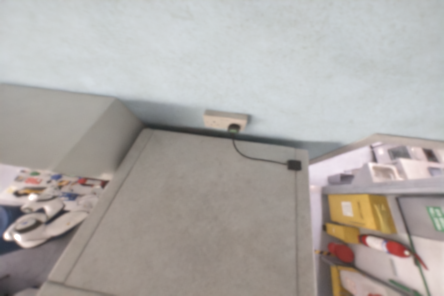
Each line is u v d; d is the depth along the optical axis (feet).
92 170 1.572
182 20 0.809
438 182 3.605
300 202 1.620
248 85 1.198
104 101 1.617
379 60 0.860
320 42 0.814
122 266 1.309
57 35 1.011
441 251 3.756
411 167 5.572
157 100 1.601
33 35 1.039
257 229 1.479
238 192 1.658
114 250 1.366
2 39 1.113
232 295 1.231
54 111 1.528
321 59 0.904
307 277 1.301
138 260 1.333
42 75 1.470
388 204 5.171
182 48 0.969
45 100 1.603
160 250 1.374
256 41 0.858
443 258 3.698
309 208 1.591
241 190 1.670
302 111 1.419
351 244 6.200
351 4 0.649
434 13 0.638
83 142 1.410
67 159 1.307
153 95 1.522
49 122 1.456
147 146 1.928
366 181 5.681
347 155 8.951
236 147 1.952
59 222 2.910
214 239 1.428
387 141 1.673
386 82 0.990
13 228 2.615
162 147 1.926
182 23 0.823
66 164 1.308
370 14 0.672
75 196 4.696
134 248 1.377
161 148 1.918
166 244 1.398
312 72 0.999
